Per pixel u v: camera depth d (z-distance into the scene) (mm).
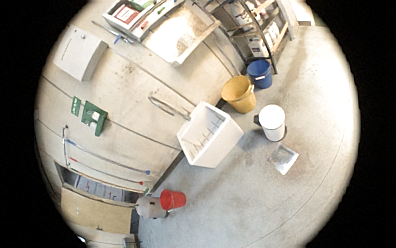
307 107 476
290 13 382
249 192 589
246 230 413
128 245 801
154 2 310
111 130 788
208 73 970
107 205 1092
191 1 489
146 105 861
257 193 542
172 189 1212
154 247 762
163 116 987
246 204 549
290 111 596
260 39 681
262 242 268
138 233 1228
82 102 524
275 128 460
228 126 710
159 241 802
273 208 394
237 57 1003
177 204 857
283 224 268
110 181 1013
